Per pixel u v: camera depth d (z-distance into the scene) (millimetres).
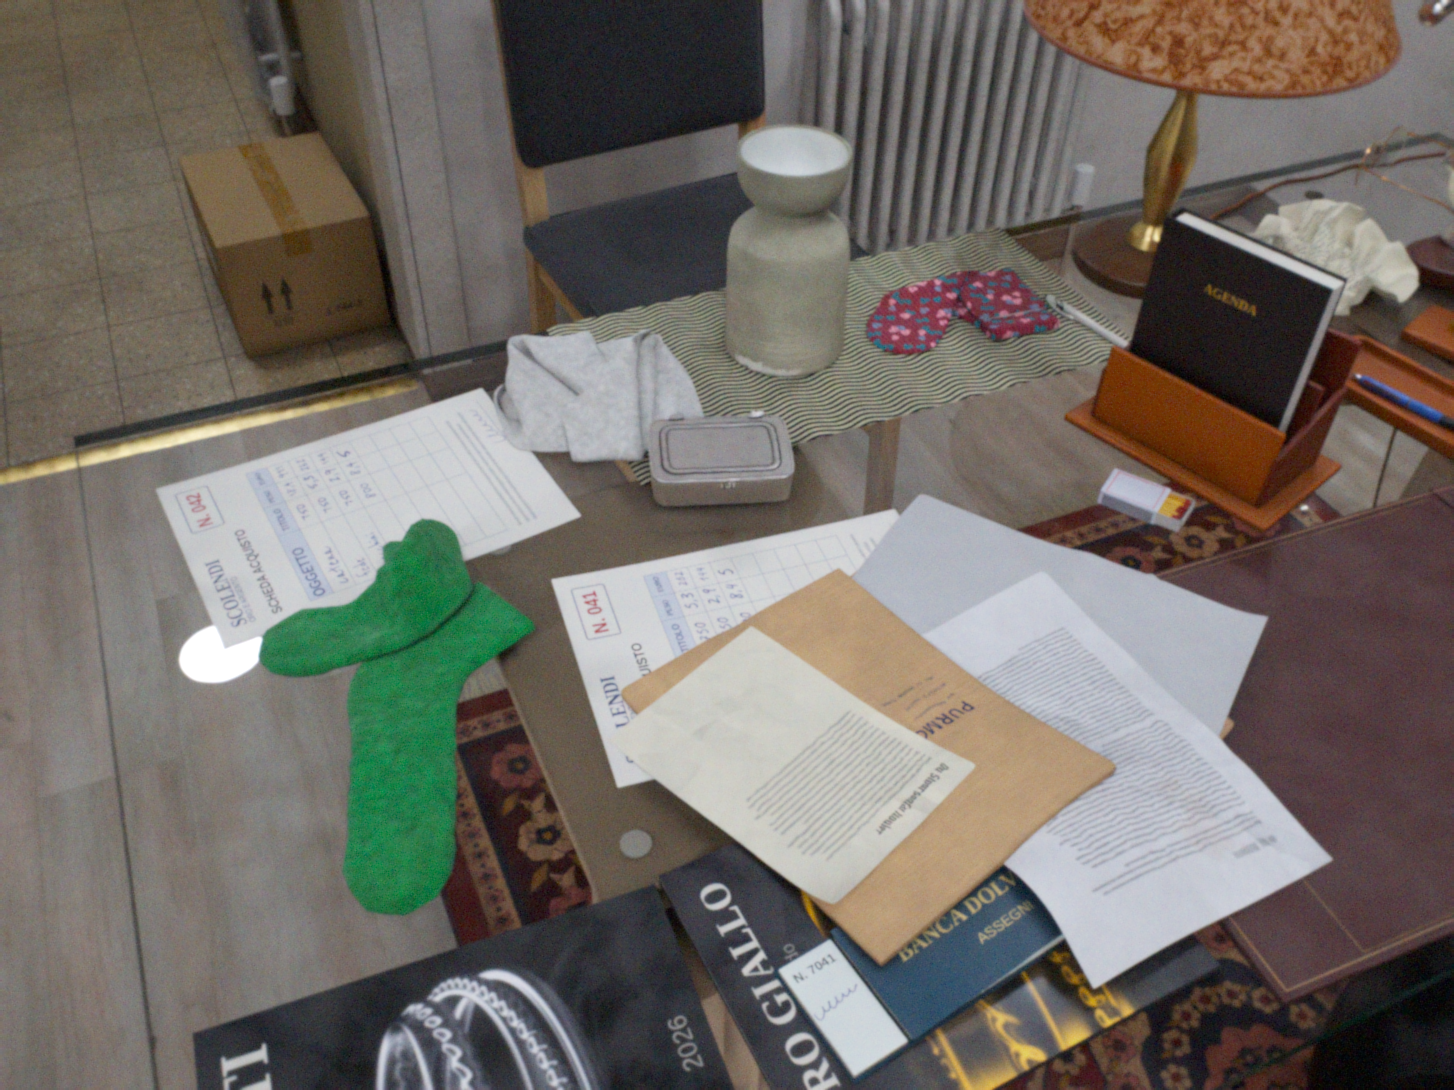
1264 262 1000
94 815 1752
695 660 955
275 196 2511
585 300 1851
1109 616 993
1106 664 951
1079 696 927
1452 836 857
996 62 2448
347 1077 721
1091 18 1139
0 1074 1489
